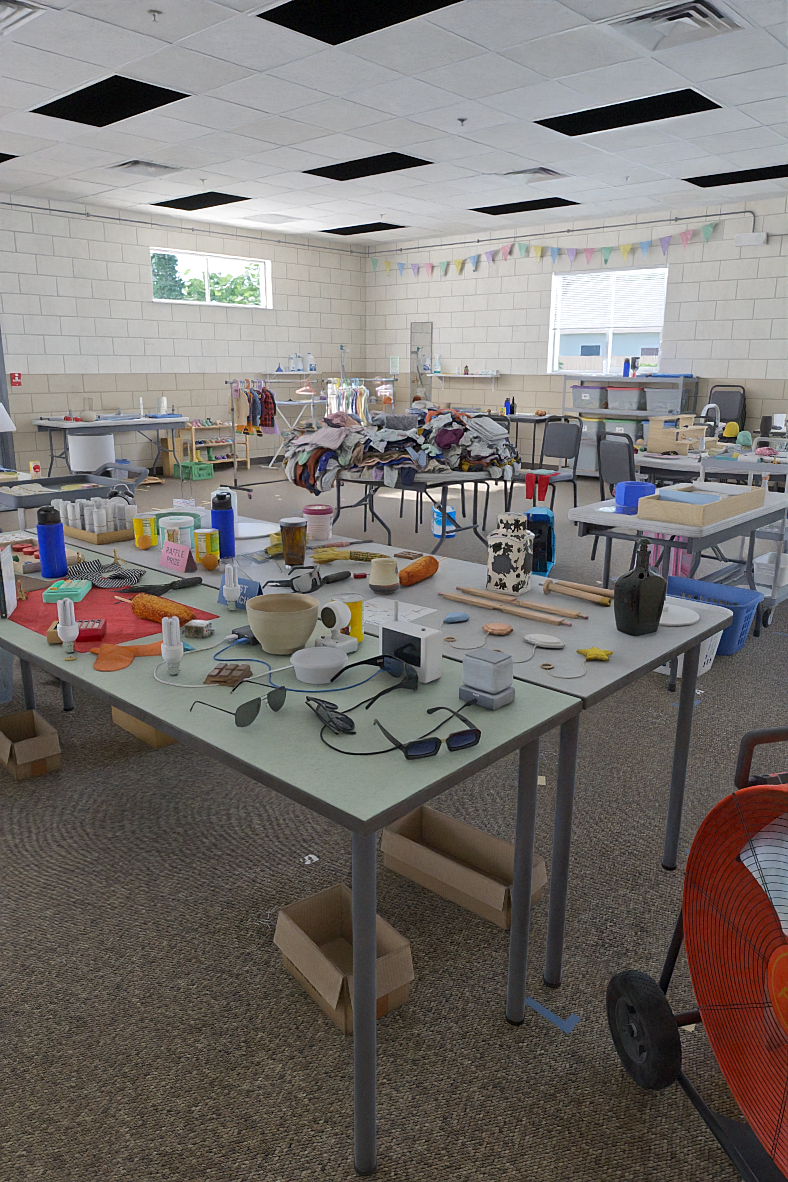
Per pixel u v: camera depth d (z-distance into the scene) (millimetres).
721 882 1576
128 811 2593
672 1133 1516
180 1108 1560
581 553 6172
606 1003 1704
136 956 1960
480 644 1892
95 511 2885
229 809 2609
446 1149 1482
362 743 1396
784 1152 1361
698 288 9069
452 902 2166
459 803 2654
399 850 2246
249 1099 1581
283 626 1764
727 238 8768
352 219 9841
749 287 8716
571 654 1831
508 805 2644
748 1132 1468
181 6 3954
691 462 5453
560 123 5829
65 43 4422
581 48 4450
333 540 2987
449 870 2138
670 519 3359
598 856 2372
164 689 1620
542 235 10198
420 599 2249
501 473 4979
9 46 4465
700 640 1990
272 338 11182
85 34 4298
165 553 2595
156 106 5496
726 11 3958
